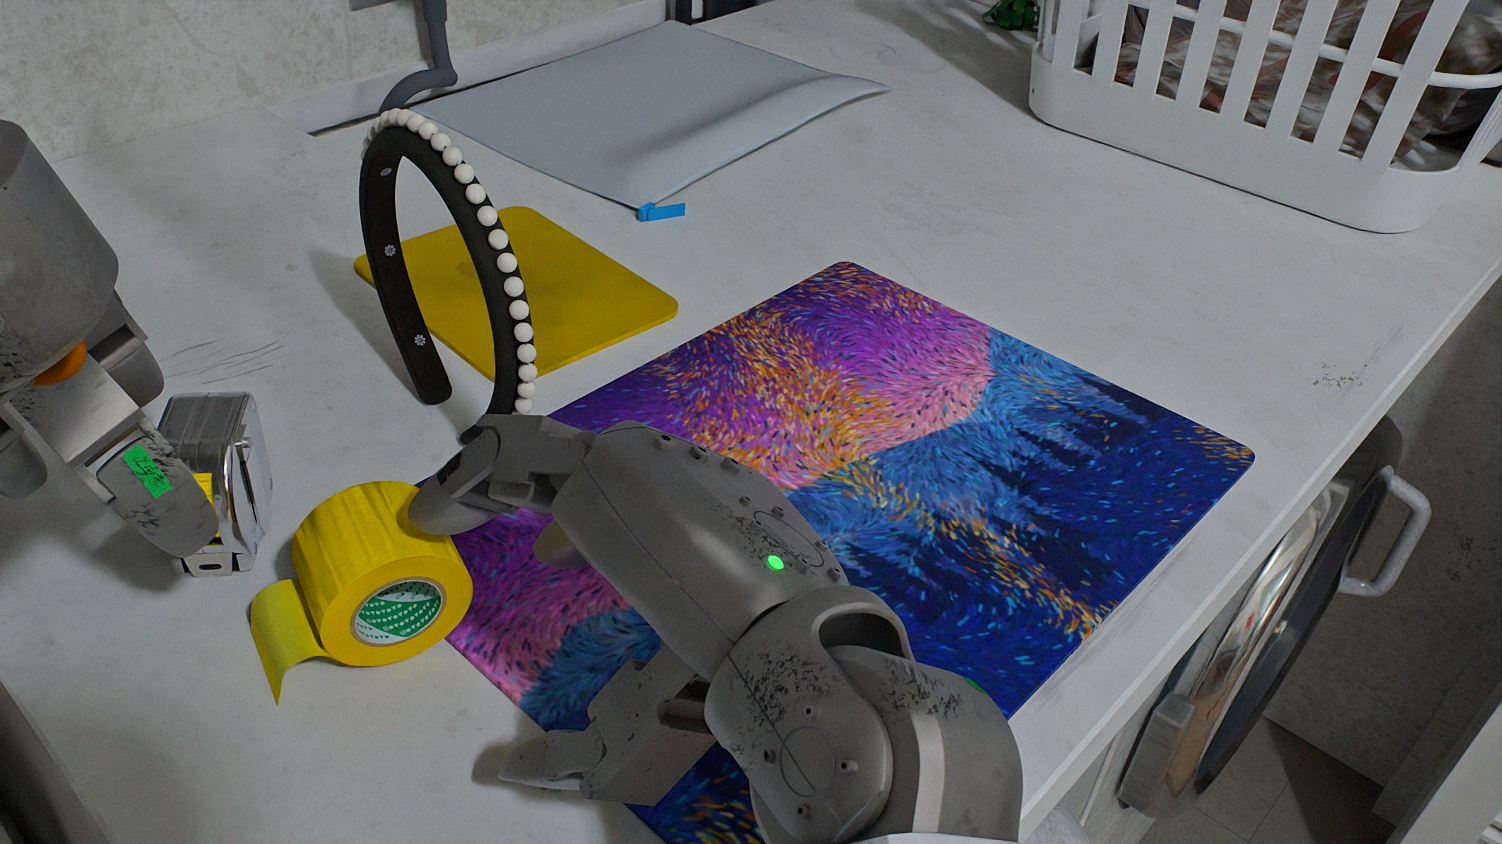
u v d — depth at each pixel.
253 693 0.432
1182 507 0.531
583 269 0.686
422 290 0.659
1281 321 0.676
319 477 0.531
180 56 0.811
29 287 0.250
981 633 0.464
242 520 0.466
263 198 0.749
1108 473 0.549
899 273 0.704
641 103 0.898
